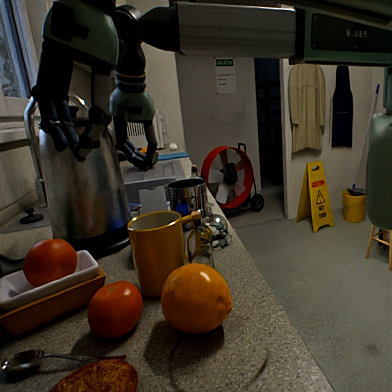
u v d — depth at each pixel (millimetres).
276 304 407
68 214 544
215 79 4147
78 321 395
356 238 2905
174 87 2711
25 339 368
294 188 3438
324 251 2689
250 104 4420
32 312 372
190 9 528
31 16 1380
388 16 335
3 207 812
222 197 3537
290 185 3409
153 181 1215
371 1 309
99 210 564
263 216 3636
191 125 4152
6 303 355
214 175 3423
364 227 3146
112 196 585
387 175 287
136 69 565
